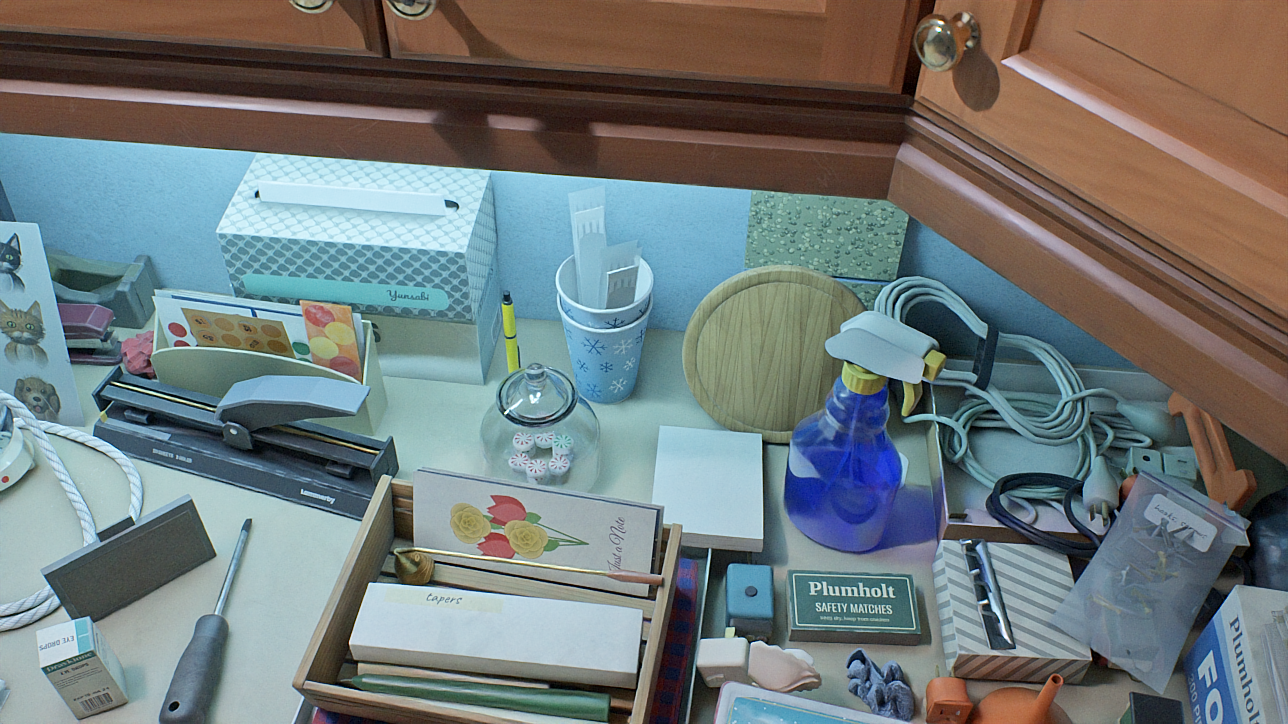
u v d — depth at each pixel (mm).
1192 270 560
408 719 884
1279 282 517
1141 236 574
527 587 992
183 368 1153
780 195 1101
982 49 587
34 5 658
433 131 705
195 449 1105
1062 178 585
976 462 1115
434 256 1044
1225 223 525
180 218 1209
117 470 1109
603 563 979
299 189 1066
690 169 706
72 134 735
